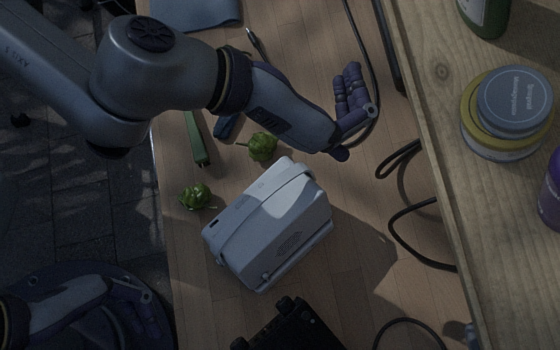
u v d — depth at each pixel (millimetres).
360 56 1224
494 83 714
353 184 1142
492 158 745
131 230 2105
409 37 816
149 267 2055
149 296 931
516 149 718
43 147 2251
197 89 716
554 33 791
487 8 751
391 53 1163
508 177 740
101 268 2024
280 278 1100
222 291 1110
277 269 1089
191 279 1124
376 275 1084
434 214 1105
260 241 1009
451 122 771
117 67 685
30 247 2133
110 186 2167
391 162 1146
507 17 774
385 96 1190
